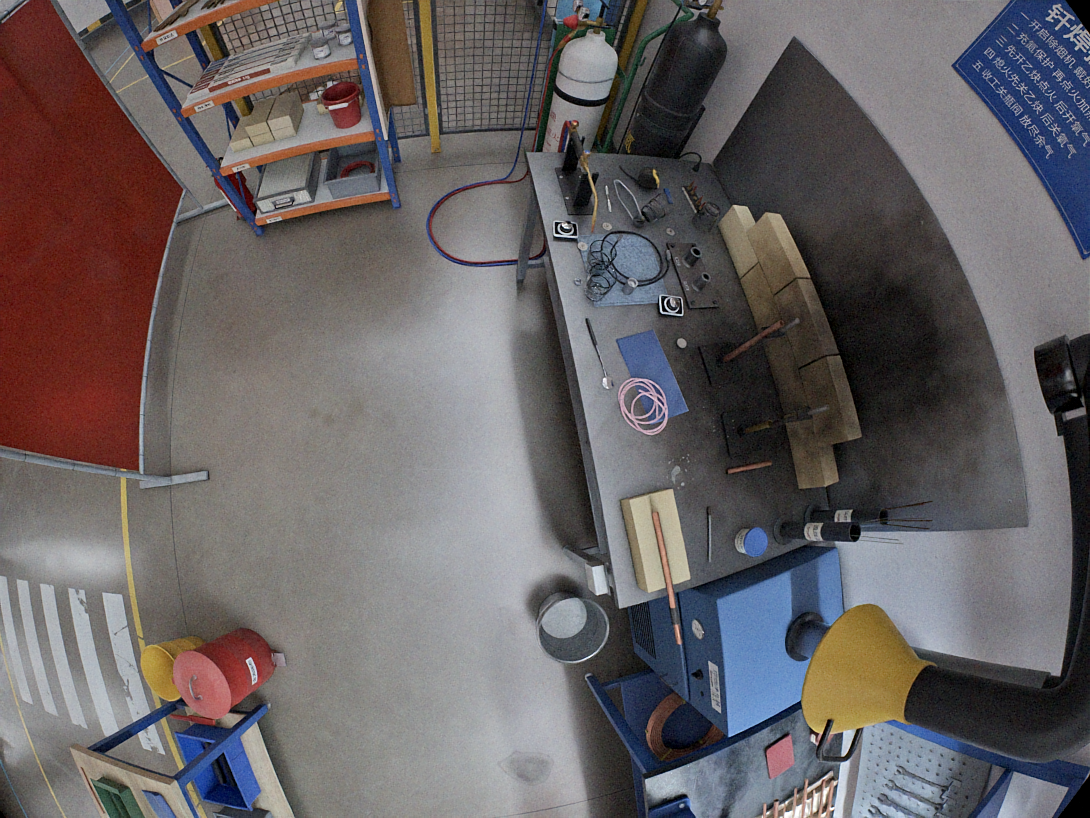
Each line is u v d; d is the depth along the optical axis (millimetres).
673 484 957
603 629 1378
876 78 533
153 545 1378
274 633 1388
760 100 936
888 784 518
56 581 1162
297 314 1770
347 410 1688
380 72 1242
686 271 1113
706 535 933
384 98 1375
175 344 1644
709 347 1055
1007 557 420
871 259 746
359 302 1822
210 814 980
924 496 662
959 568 545
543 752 1391
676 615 807
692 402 1019
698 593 928
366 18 940
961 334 536
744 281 1125
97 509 1349
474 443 1722
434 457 1686
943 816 291
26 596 1054
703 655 898
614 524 916
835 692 381
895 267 680
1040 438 366
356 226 1931
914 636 641
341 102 1287
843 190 769
